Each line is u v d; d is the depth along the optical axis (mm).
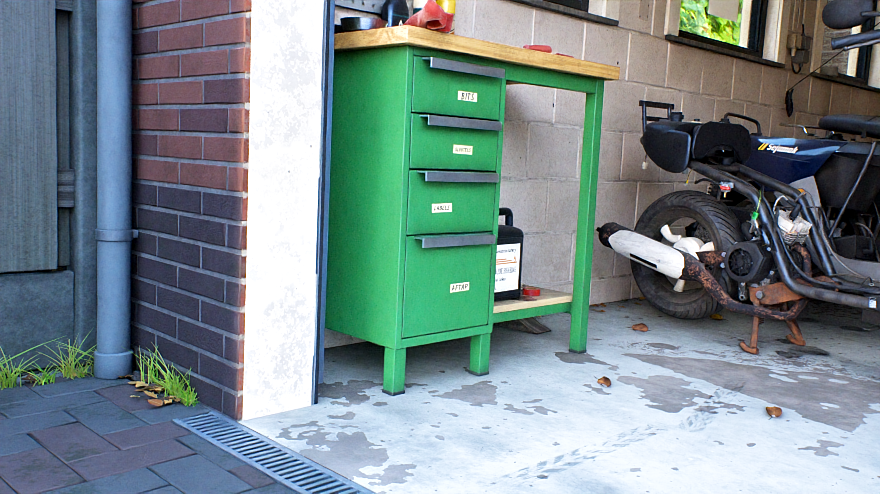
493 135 2163
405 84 1931
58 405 1841
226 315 1786
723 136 2896
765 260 2644
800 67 4561
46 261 2081
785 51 4428
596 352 2589
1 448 1580
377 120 2010
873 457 1760
